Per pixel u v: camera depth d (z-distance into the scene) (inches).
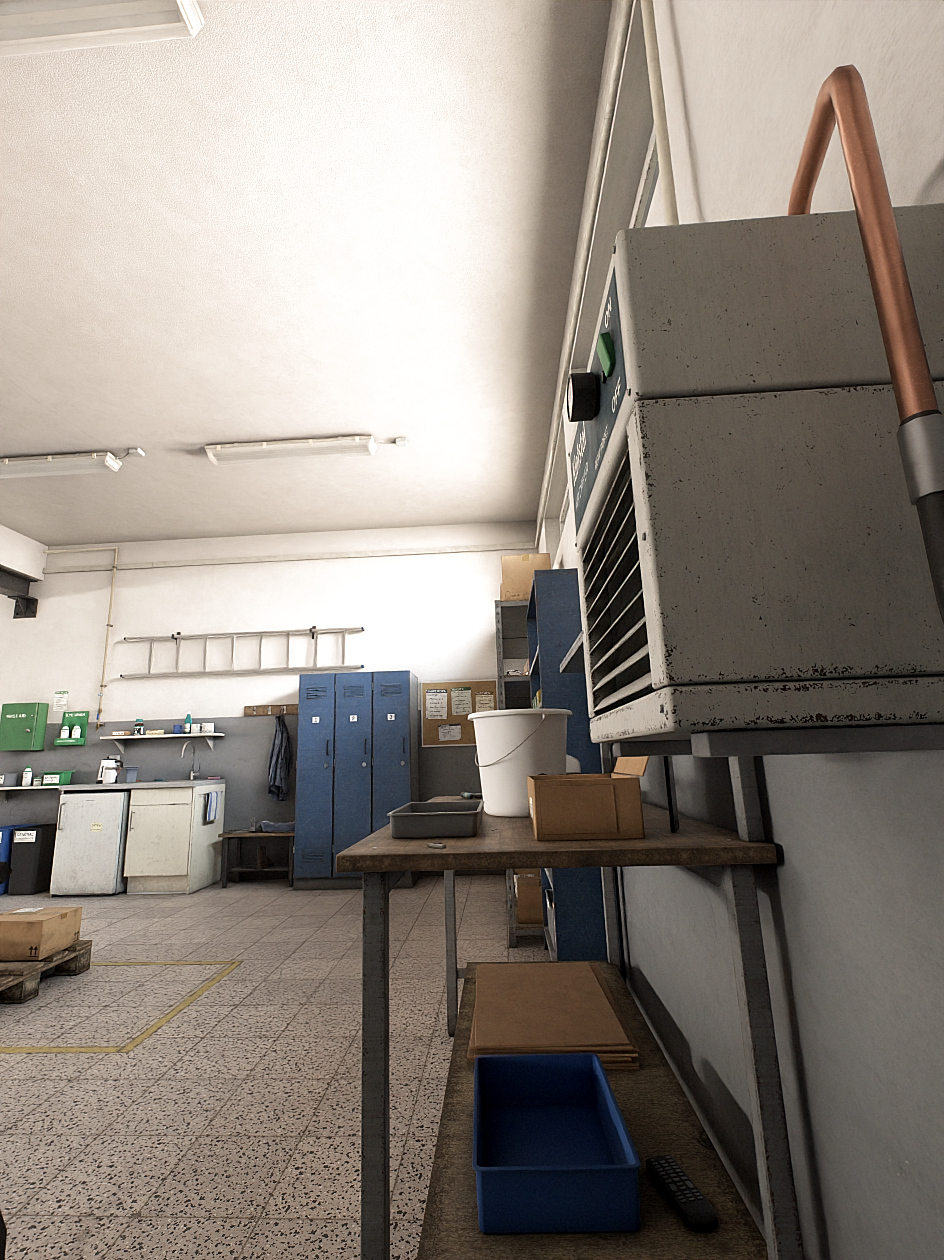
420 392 149.11
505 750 60.66
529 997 70.41
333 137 87.60
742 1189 47.08
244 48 76.37
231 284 113.78
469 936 135.36
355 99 82.66
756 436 18.89
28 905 180.93
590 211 87.79
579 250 104.71
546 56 78.29
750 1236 37.70
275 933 142.67
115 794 195.55
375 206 98.71
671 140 53.09
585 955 92.09
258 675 225.91
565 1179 38.83
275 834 199.35
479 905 163.46
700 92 45.83
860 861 29.47
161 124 85.09
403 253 108.04
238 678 226.16
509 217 101.50
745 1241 37.33
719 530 18.30
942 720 16.77
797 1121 37.31
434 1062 79.64
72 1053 85.40
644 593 19.30
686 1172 43.61
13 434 161.96
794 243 20.34
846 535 18.01
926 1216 25.79
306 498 206.80
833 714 16.91
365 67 78.89
